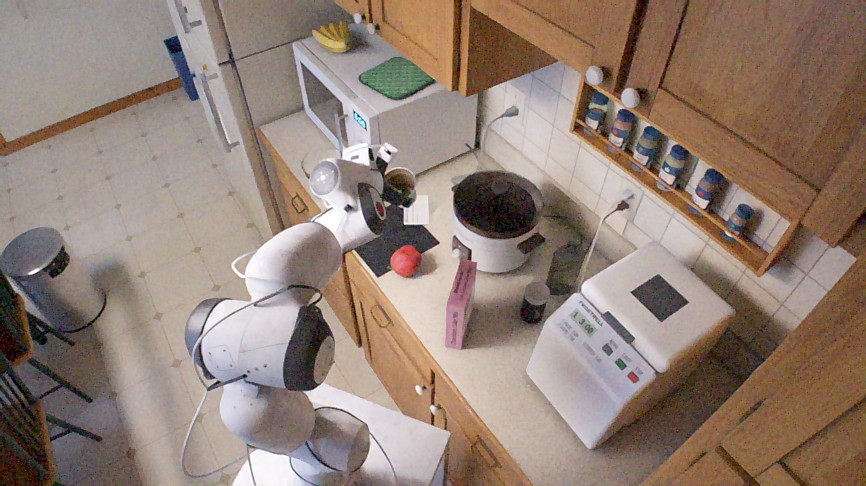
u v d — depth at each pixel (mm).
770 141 656
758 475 582
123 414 2172
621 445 1182
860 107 540
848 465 464
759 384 554
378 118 1513
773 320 1139
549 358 1168
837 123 569
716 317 1044
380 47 1745
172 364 2334
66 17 3062
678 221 1267
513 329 1390
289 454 964
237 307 736
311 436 943
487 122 1792
